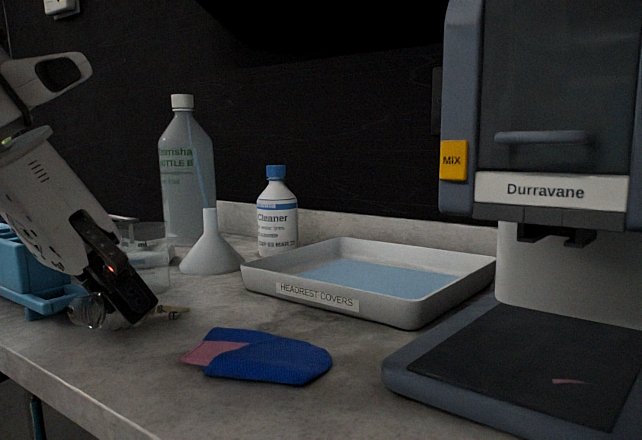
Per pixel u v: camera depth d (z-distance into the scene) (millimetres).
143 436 310
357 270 647
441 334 400
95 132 1200
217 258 666
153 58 1020
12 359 429
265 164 877
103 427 342
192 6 925
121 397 349
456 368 334
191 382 369
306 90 796
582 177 313
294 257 657
